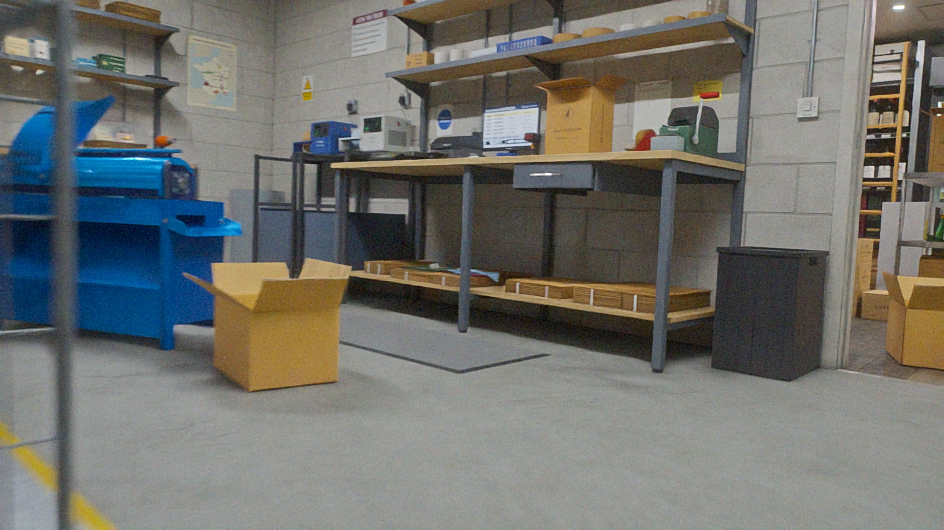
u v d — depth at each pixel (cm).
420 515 139.4
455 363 280.0
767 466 176.2
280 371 231.5
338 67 548.6
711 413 223.7
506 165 346.2
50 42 487.9
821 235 305.0
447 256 468.8
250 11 594.5
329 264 259.2
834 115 300.2
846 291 302.4
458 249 461.0
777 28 315.8
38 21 481.6
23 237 330.8
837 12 298.3
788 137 313.6
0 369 243.2
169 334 285.4
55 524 85.1
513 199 427.0
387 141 469.2
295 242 490.9
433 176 466.4
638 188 324.8
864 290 496.6
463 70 424.6
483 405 222.2
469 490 153.1
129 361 263.3
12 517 93.5
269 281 217.8
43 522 92.4
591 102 315.1
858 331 419.6
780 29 314.9
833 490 161.8
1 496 99.9
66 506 85.0
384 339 326.3
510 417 210.1
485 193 443.0
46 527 91.1
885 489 163.8
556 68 395.8
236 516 135.6
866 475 172.6
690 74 345.3
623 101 372.0
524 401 229.0
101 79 507.9
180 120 558.4
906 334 315.3
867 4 291.4
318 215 471.3
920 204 534.3
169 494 144.6
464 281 355.1
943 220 422.3
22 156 307.3
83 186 295.1
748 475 169.3
